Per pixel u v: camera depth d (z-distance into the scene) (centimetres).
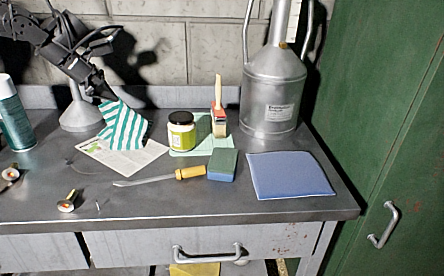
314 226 62.5
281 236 63.6
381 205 65.1
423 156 57.4
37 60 85.7
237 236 62.2
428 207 66.9
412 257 79.1
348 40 73.7
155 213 55.5
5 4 52.0
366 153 66.5
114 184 59.0
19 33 54.5
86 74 65.2
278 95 72.4
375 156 63.1
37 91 87.3
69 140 76.0
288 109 75.7
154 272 117.8
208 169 62.8
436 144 55.8
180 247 62.3
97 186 61.3
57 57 61.0
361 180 68.8
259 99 74.4
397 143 55.9
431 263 81.8
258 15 83.9
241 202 58.8
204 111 93.5
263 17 84.4
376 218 67.7
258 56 73.3
